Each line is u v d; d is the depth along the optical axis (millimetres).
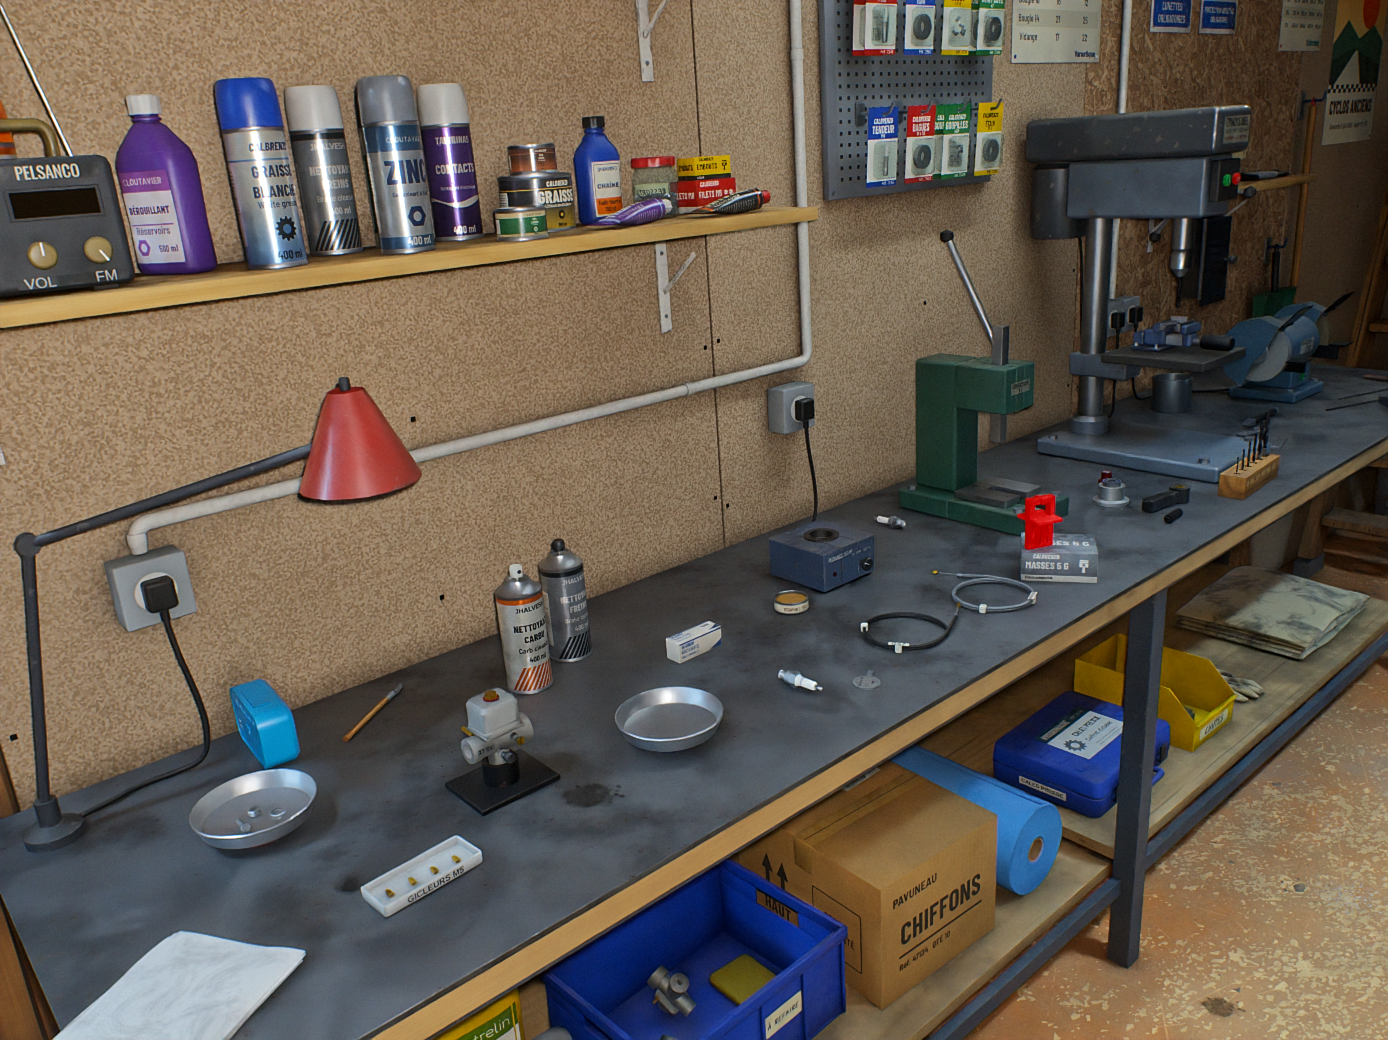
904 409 2346
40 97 1209
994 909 1959
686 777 1312
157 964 1048
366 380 1528
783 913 1965
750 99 1887
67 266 1077
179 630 1427
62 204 1063
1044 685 2821
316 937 1080
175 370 1359
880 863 1791
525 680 1537
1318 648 2914
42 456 1281
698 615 1769
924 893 1807
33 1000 1399
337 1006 989
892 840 1848
